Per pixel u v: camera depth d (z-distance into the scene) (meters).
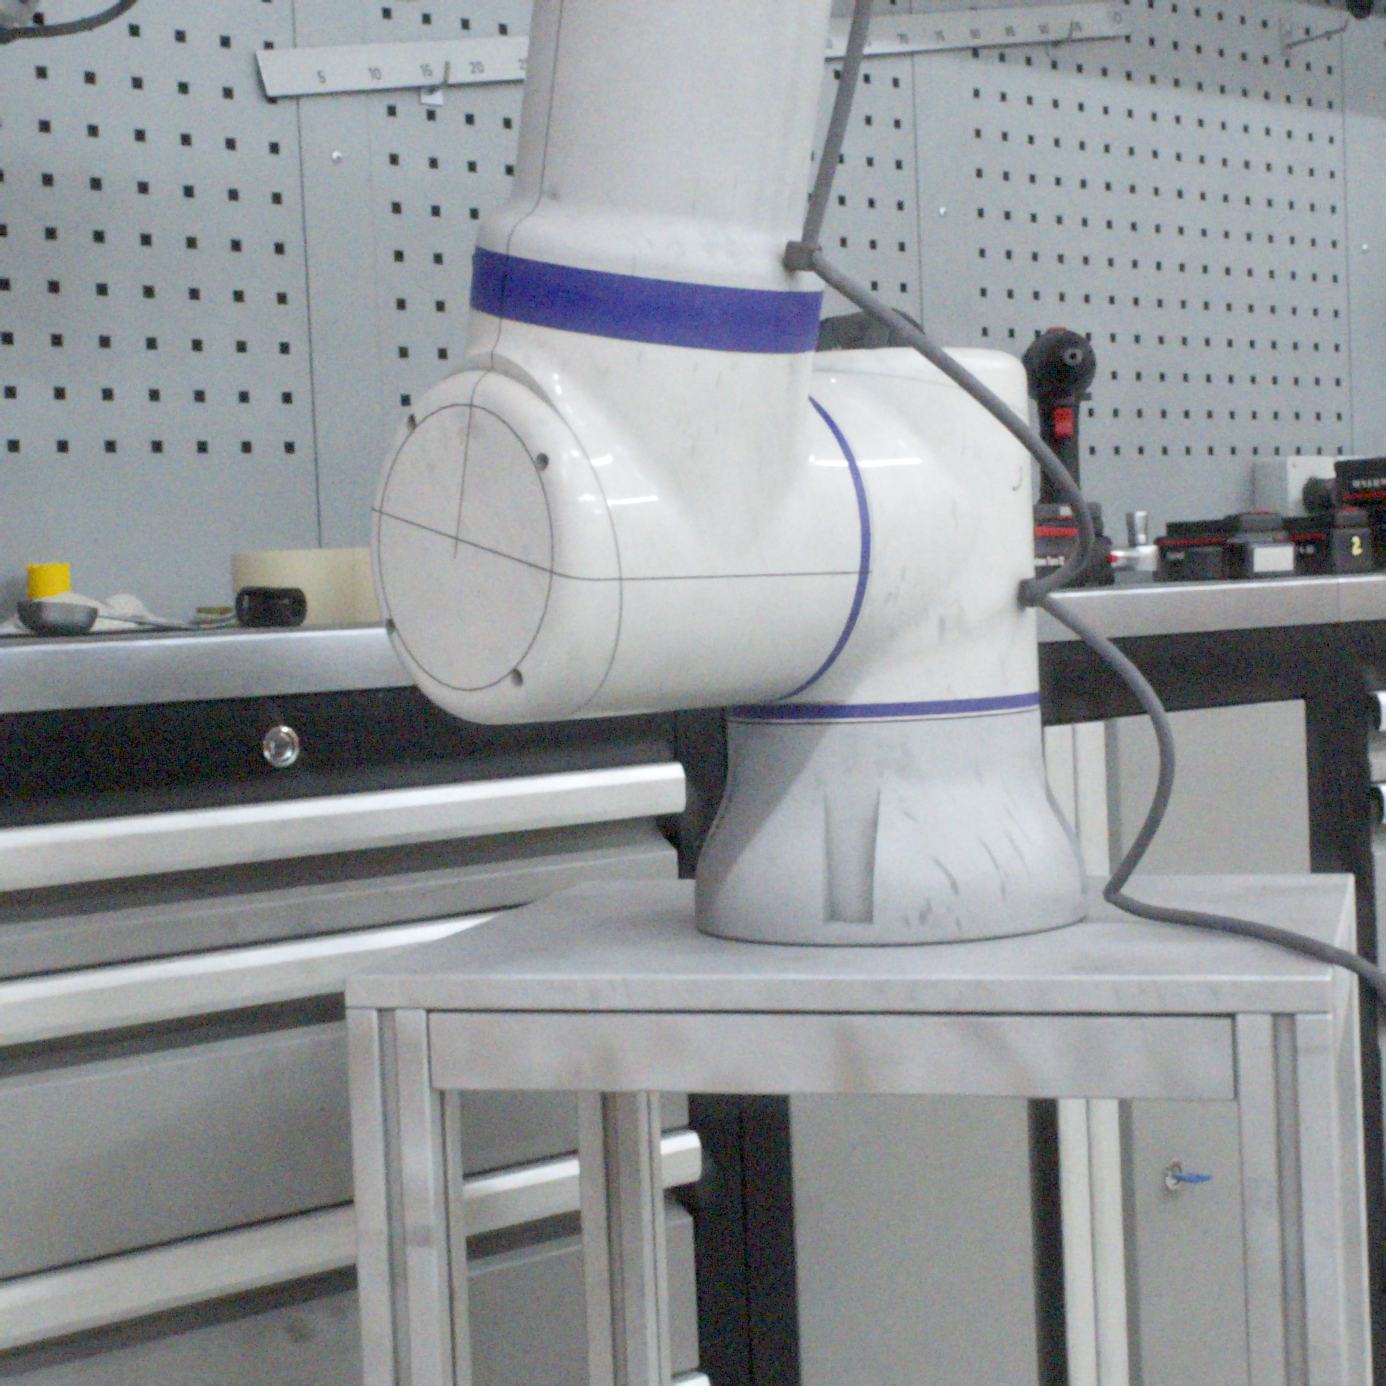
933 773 1.231
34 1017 1.367
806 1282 1.748
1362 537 2.532
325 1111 1.498
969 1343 1.853
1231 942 1.183
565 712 1.133
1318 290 2.834
